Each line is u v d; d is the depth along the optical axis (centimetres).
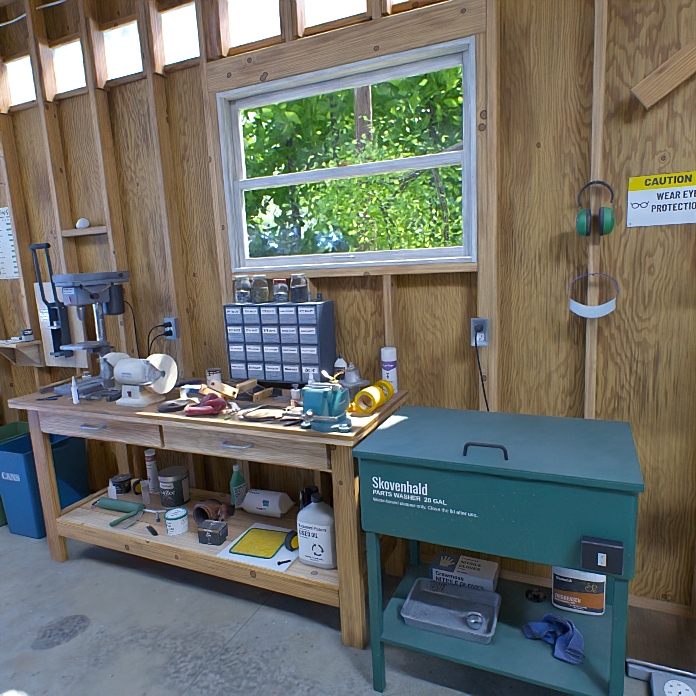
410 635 174.3
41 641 211.6
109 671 193.9
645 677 176.0
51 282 301.2
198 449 213.1
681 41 176.8
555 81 194.3
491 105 196.7
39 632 216.9
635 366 200.0
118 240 292.6
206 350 286.5
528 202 205.5
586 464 143.3
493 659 162.3
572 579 178.4
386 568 243.8
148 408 223.3
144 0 253.5
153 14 255.5
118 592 241.0
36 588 247.4
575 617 178.7
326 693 179.0
